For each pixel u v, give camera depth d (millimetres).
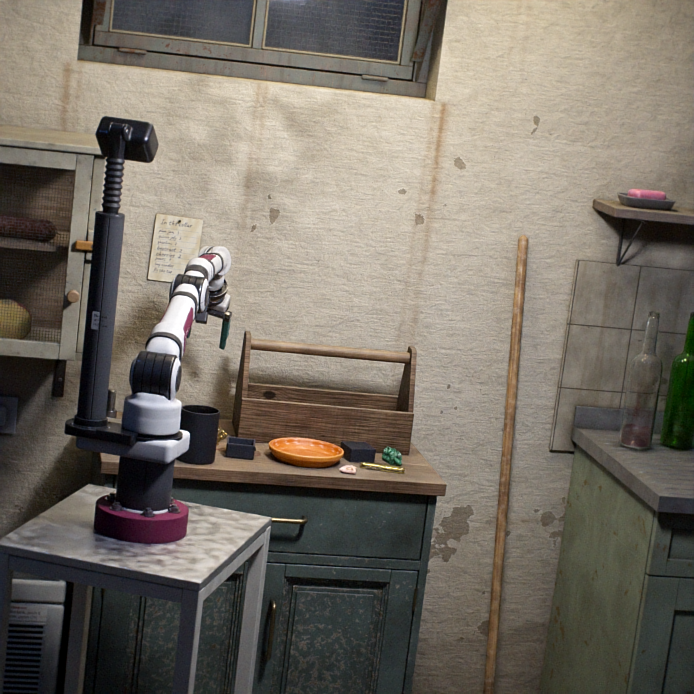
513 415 4154
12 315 3836
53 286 3999
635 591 3839
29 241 3782
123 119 3208
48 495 4109
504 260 4184
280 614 3809
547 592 4376
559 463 4311
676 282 4258
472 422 4252
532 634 4392
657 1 4122
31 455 4083
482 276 4183
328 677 3857
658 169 4206
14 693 3808
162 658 3782
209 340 4101
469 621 4354
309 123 4038
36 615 3782
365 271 4132
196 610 3081
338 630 3839
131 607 3749
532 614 4381
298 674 3843
